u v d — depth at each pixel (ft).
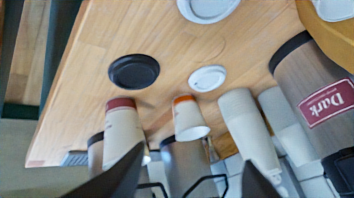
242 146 1.606
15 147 5.489
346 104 1.070
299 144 1.662
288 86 1.353
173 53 1.206
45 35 4.340
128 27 0.981
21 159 5.430
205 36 1.148
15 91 5.547
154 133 2.185
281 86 1.444
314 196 1.886
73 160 2.182
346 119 1.059
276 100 1.835
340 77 1.120
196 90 1.523
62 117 1.511
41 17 3.993
